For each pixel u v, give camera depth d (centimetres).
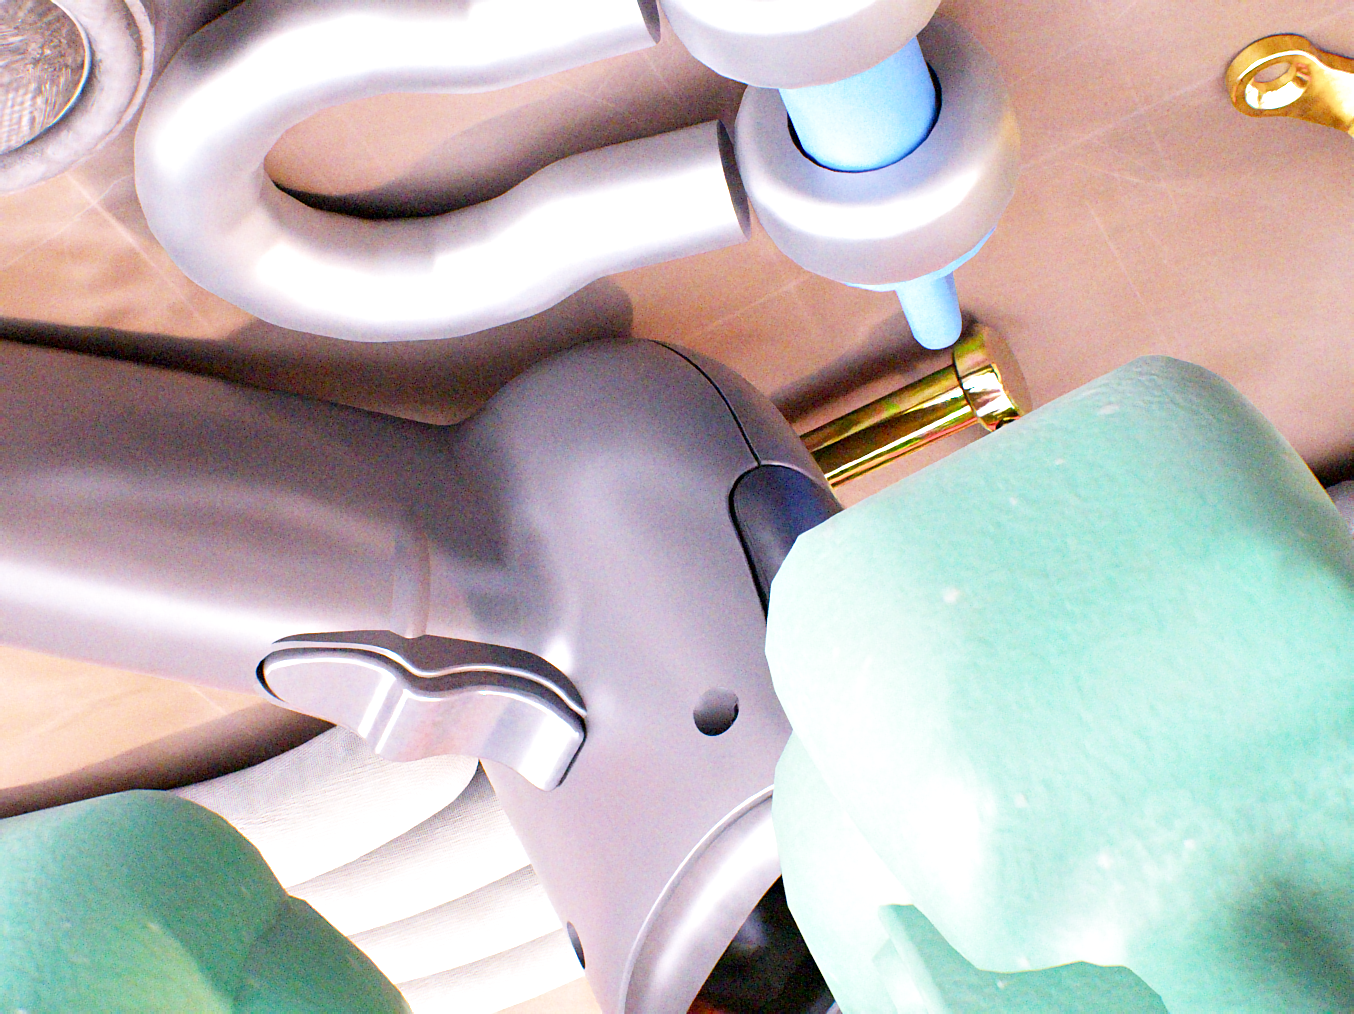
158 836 8.6
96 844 8.5
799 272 42.8
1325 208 44.4
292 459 39.4
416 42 34.2
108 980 8.2
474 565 39.4
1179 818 7.5
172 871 8.5
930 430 44.2
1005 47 39.6
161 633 37.6
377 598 38.5
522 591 39.4
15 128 32.0
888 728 7.7
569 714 39.0
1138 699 7.4
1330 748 7.5
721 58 33.9
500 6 34.2
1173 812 7.4
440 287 38.6
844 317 44.0
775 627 8.3
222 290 37.8
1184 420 8.0
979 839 7.4
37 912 8.3
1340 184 43.9
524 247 38.1
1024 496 7.9
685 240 37.9
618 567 39.0
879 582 7.9
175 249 37.0
